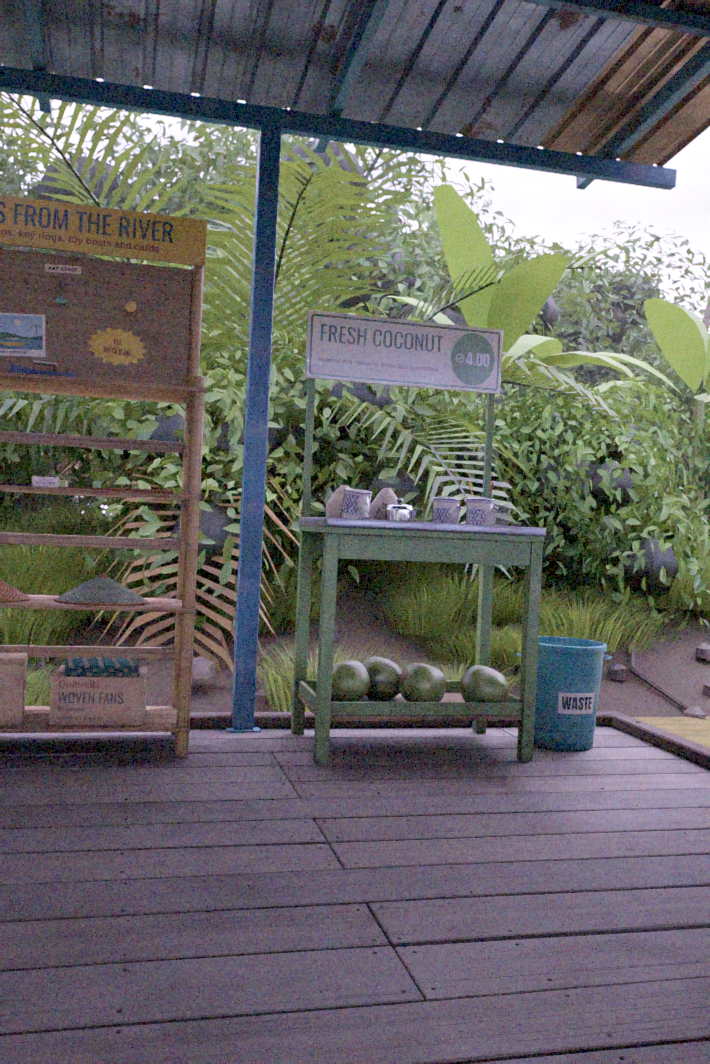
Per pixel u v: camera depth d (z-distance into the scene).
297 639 3.557
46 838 2.307
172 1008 1.536
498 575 9.282
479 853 2.342
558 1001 1.616
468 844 2.405
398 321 3.678
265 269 3.583
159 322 3.437
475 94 3.748
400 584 8.139
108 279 3.392
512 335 10.699
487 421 3.787
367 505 3.211
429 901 2.024
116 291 3.399
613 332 21.777
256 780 2.915
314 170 14.593
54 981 1.606
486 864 2.265
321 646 3.130
